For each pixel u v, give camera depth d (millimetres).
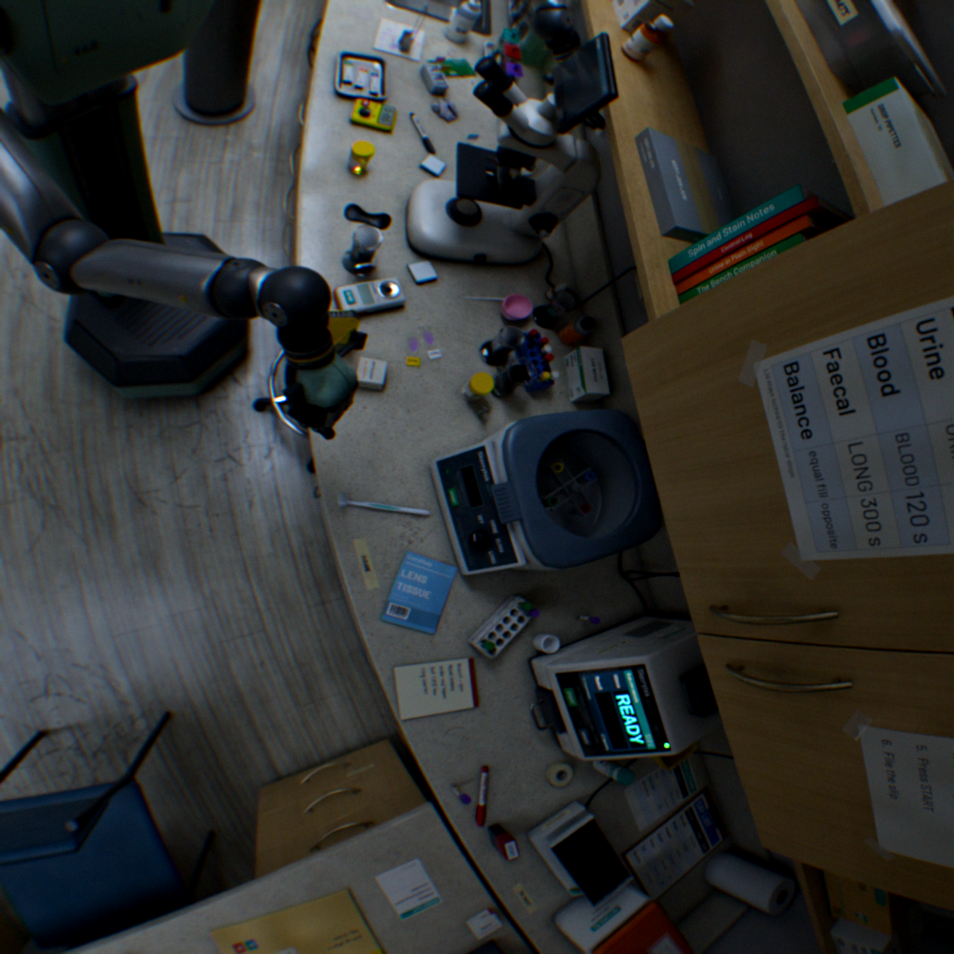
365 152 645
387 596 713
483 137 900
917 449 363
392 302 738
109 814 437
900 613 402
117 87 288
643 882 965
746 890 1016
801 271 389
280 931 493
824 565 443
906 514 380
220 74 751
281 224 1162
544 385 955
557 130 575
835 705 469
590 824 826
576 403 1060
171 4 195
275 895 520
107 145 355
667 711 814
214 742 897
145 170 485
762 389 443
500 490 712
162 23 208
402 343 773
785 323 412
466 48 844
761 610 505
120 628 762
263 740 1009
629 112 620
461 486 756
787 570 472
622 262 995
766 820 590
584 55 535
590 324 992
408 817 769
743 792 1113
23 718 484
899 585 398
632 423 921
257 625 1076
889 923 640
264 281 345
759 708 543
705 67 733
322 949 533
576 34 582
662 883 1003
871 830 473
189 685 884
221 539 1030
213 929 407
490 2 880
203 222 953
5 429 535
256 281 338
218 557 1017
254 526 1112
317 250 645
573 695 810
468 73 851
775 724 532
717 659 569
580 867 784
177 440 945
